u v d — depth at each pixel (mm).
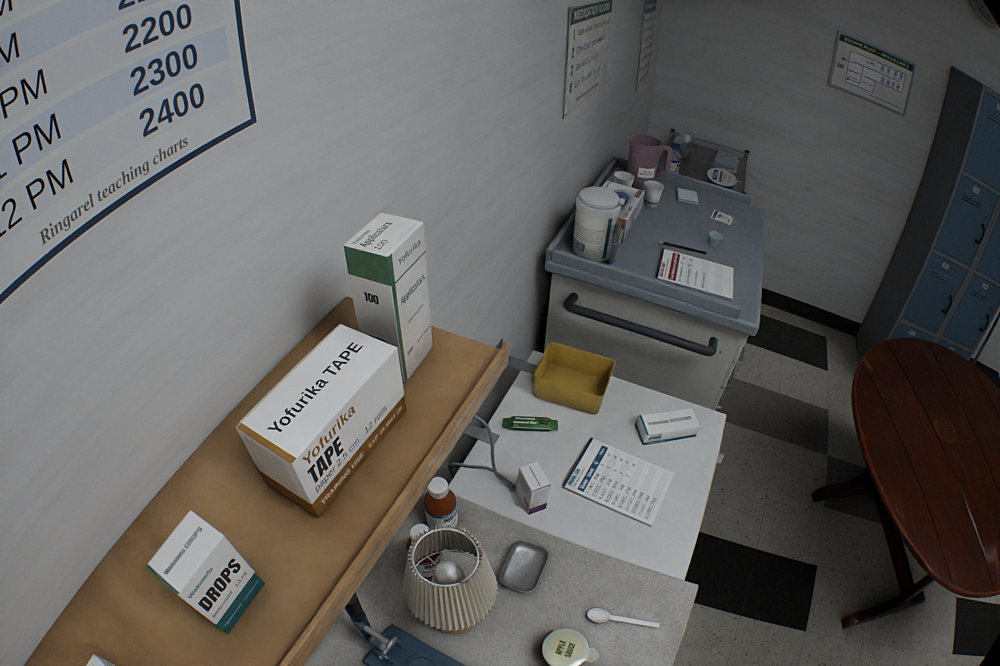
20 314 276
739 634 1530
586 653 741
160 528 424
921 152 1900
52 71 236
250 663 339
